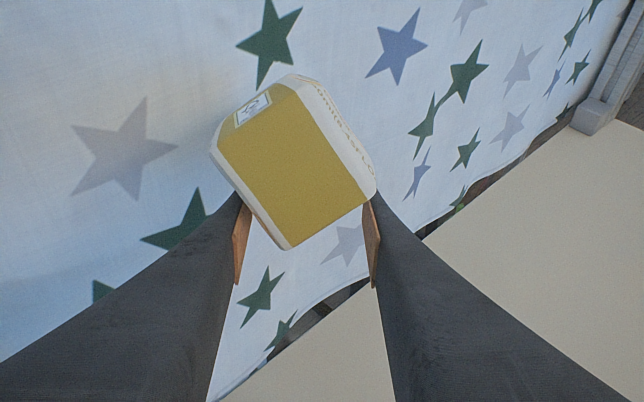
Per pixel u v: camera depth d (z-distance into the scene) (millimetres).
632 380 425
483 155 577
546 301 482
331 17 266
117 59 181
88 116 185
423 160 441
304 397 398
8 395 77
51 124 176
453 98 423
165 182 231
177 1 188
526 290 490
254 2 219
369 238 150
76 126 183
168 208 241
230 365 378
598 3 568
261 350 407
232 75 229
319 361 422
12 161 174
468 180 564
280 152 135
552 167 639
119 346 89
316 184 138
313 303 460
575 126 704
